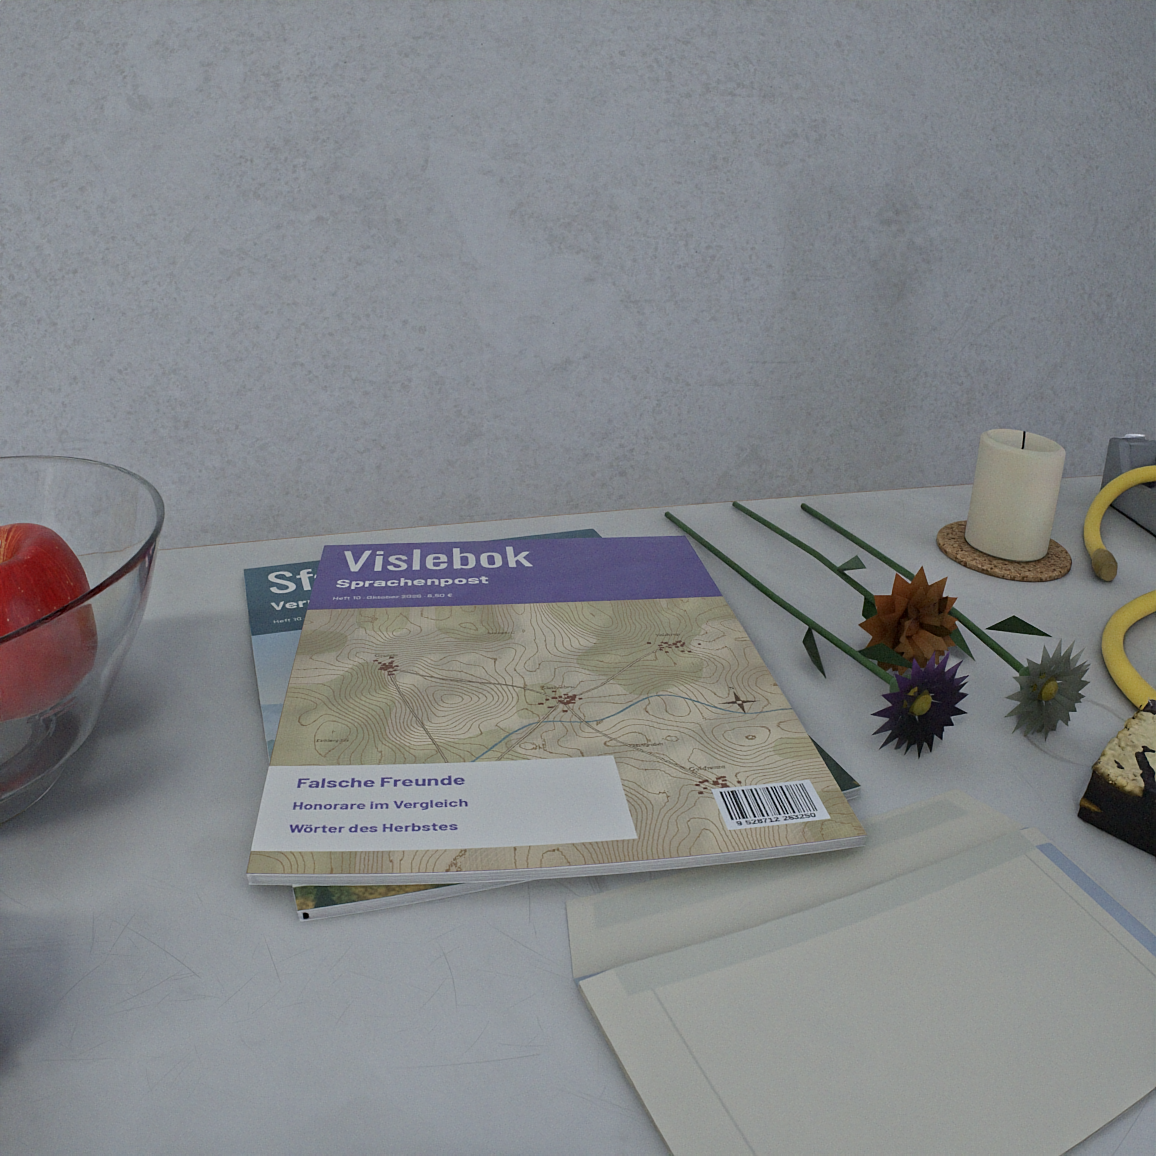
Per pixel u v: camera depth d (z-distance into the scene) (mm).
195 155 817
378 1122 212
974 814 336
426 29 832
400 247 913
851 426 1138
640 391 1045
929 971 257
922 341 1122
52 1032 222
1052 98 1041
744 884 306
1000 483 546
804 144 984
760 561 562
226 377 911
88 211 804
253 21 780
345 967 265
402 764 351
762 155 976
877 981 255
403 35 828
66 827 312
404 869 296
